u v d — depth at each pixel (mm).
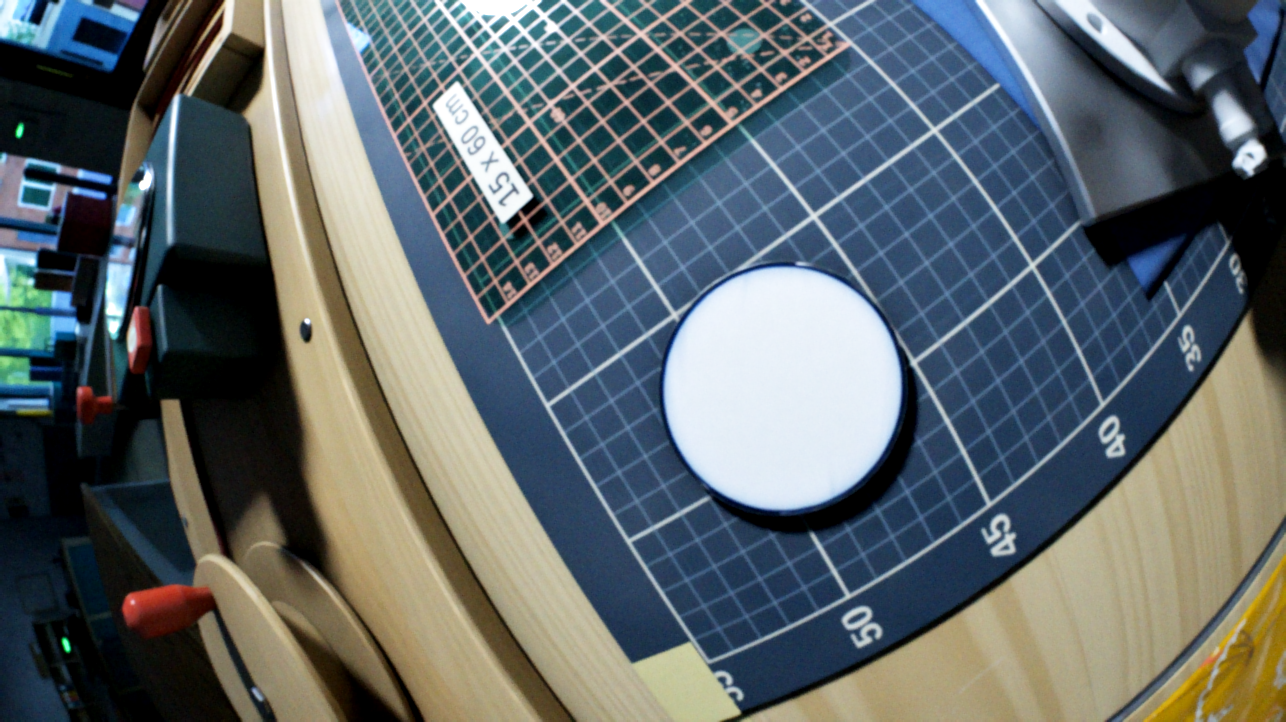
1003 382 115
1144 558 91
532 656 165
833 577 130
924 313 125
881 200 129
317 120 222
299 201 200
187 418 235
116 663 2105
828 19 134
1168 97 74
